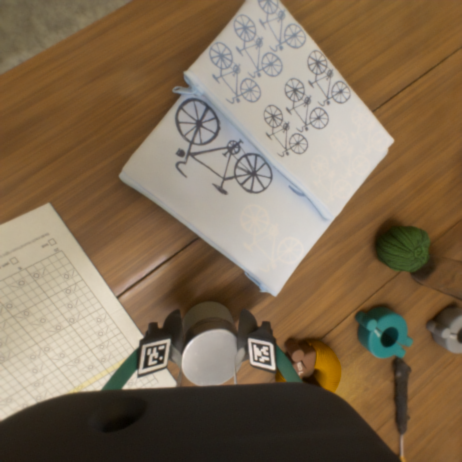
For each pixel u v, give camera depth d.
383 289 0.269
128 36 0.172
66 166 0.175
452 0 0.233
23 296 0.181
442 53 0.240
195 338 0.169
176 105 0.180
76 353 0.197
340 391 0.278
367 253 0.256
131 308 0.203
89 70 0.169
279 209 0.212
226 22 0.186
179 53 0.182
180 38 0.180
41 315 0.186
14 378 0.188
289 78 0.191
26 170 0.170
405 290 0.278
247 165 0.203
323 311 0.253
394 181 0.250
